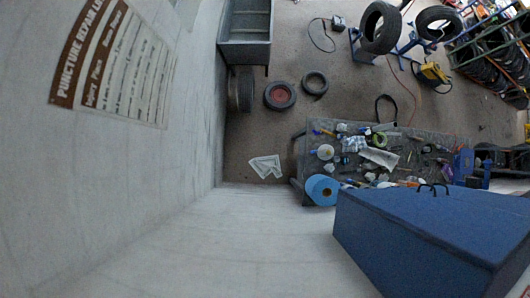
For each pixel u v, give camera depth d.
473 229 0.194
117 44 0.379
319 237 0.715
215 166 1.719
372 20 1.756
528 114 2.037
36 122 0.180
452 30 1.144
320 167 1.194
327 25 2.094
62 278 0.185
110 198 0.432
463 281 0.122
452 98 2.094
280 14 2.094
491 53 1.093
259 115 2.094
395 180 1.194
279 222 0.898
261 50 1.467
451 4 2.094
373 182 1.154
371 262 0.402
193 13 0.824
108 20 0.305
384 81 2.094
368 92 2.094
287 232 0.773
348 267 0.472
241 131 2.094
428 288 0.187
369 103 2.094
